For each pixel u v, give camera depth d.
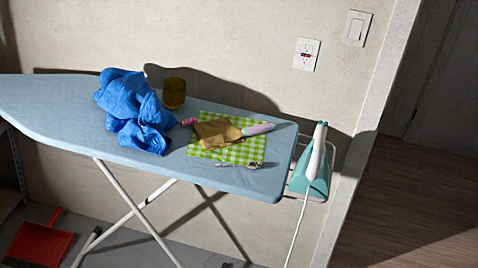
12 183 2.372
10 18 1.785
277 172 1.441
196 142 1.511
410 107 2.944
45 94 1.629
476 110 2.839
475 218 2.606
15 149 2.172
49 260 2.138
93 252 2.202
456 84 2.778
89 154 1.448
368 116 1.622
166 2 1.584
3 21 1.801
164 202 2.158
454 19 2.557
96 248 2.220
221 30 1.593
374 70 1.523
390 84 1.534
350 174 1.783
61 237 2.244
